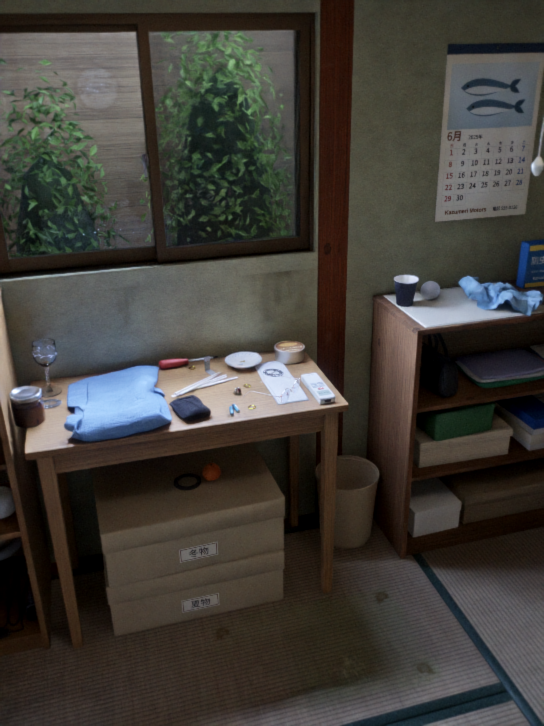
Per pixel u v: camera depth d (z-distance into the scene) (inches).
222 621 87.45
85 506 95.84
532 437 97.45
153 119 79.72
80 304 84.60
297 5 78.08
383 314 92.47
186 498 84.70
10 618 84.82
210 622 87.33
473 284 90.53
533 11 85.88
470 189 92.67
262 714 75.18
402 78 84.64
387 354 92.87
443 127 88.26
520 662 80.99
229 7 76.24
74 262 84.95
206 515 81.96
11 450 72.98
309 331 94.79
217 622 87.31
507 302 90.24
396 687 78.09
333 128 84.63
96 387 83.76
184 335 89.95
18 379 86.14
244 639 84.74
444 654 82.21
